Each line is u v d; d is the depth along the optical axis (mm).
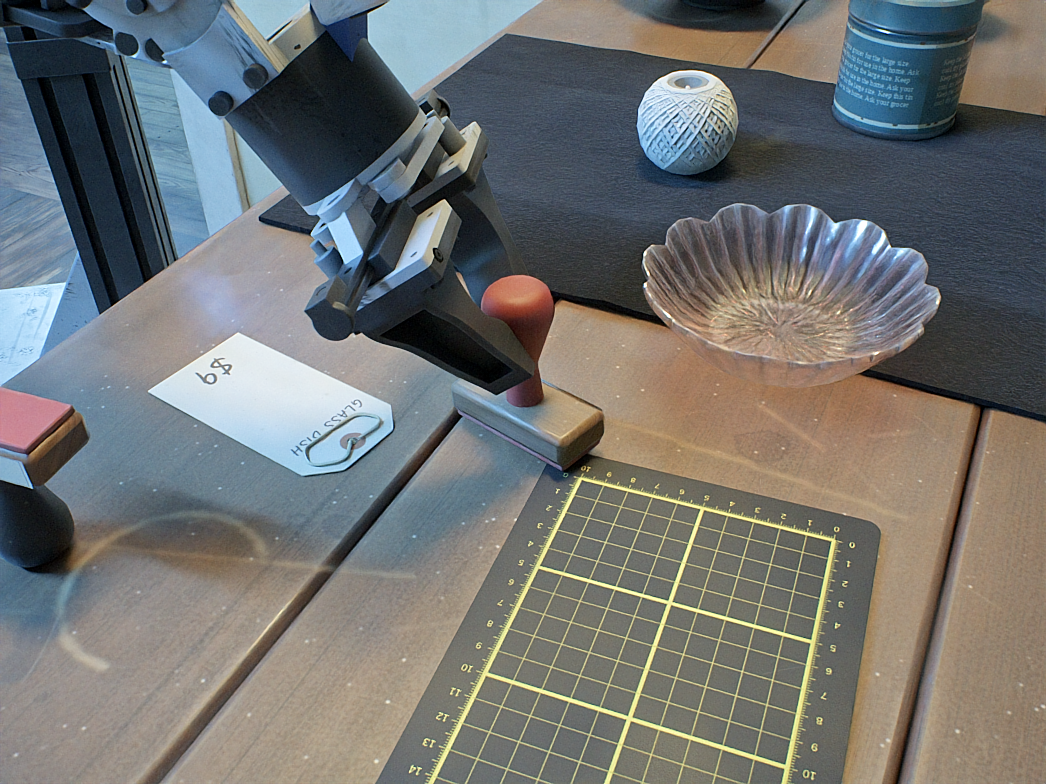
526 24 840
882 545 389
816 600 365
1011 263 534
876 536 388
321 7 301
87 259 802
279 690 344
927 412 449
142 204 783
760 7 859
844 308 505
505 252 421
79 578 385
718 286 523
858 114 651
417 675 348
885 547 388
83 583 383
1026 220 567
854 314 501
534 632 357
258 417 454
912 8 598
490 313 397
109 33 362
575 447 414
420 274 336
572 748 321
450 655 350
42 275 1998
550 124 675
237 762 324
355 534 401
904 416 447
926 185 600
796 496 410
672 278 530
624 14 853
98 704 342
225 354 490
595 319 510
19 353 988
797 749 319
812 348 479
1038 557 382
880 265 534
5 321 1031
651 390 465
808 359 480
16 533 375
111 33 362
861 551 382
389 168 351
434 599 373
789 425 444
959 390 454
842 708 330
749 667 343
